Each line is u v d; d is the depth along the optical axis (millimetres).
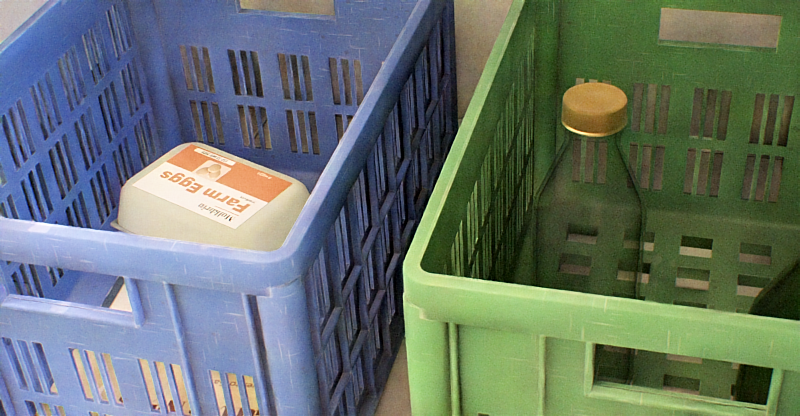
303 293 650
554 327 593
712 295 917
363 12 967
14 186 869
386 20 965
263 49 1017
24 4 940
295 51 1009
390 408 856
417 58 840
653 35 908
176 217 925
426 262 625
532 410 644
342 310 728
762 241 967
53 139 914
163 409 735
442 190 665
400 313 897
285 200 930
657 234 983
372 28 974
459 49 1126
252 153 1092
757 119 1084
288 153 1080
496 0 1083
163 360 706
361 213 769
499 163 819
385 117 774
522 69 879
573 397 630
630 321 577
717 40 1047
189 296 664
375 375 851
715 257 954
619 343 588
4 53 838
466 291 595
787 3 863
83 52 943
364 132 730
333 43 993
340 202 697
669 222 995
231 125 1078
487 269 826
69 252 659
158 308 678
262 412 710
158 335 693
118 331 701
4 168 854
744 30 1034
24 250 669
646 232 988
